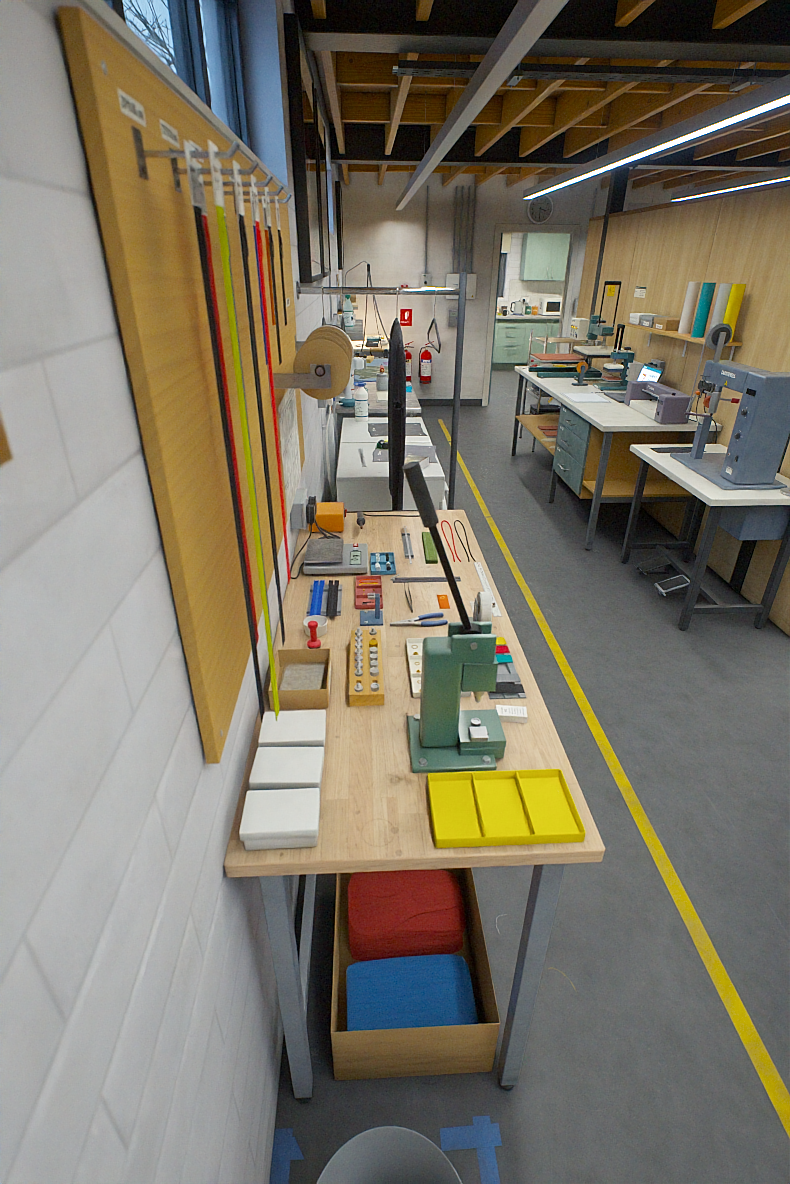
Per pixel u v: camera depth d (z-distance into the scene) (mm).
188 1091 734
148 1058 606
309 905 1569
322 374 1330
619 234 5115
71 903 458
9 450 347
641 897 1857
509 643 1466
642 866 1952
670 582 3475
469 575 1783
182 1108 710
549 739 1171
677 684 2801
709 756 2392
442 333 7750
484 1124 1364
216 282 869
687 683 2808
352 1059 1390
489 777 1072
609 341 5364
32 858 406
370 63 3155
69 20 459
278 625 1530
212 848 869
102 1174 499
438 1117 1375
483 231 7223
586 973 1657
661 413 3670
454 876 1769
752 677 2853
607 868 1945
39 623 420
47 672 430
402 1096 1409
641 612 3378
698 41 2285
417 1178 1160
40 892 416
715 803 2183
